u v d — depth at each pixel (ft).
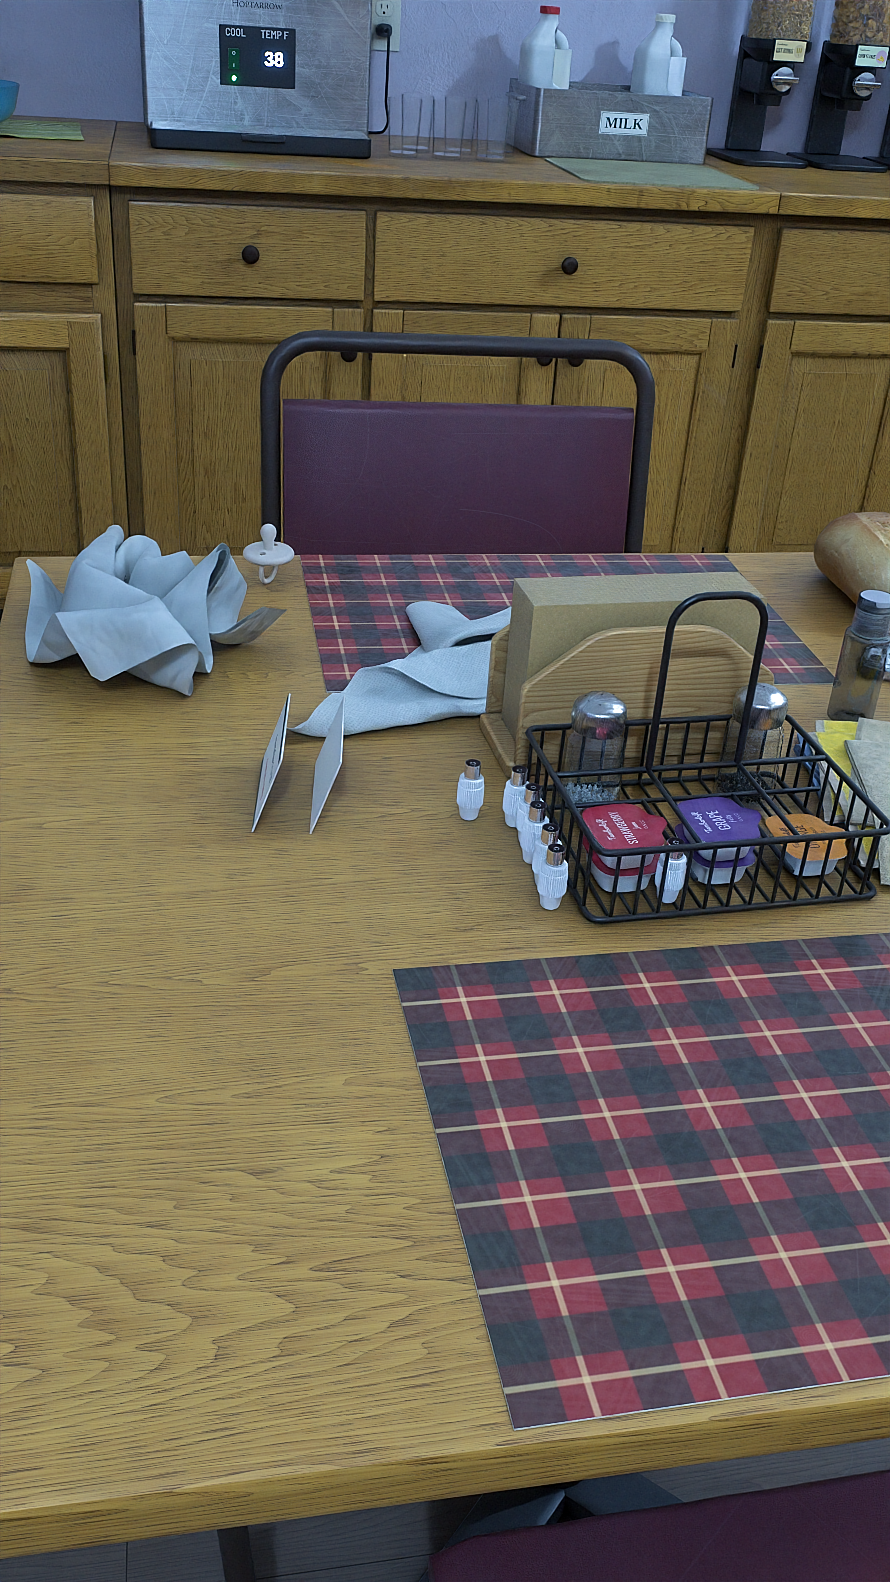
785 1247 1.980
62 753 3.067
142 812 2.878
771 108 10.183
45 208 7.679
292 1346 1.790
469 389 8.711
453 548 5.259
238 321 8.244
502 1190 2.038
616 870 2.571
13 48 9.131
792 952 2.594
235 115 8.585
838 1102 2.248
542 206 8.291
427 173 8.035
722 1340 1.836
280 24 8.380
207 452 8.614
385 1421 1.706
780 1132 2.180
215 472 8.687
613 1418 1.730
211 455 8.628
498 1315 1.847
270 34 8.391
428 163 8.461
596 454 5.209
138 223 7.874
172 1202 1.984
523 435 5.153
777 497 9.488
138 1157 2.053
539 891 2.649
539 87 8.941
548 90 8.942
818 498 9.537
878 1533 2.639
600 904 2.670
